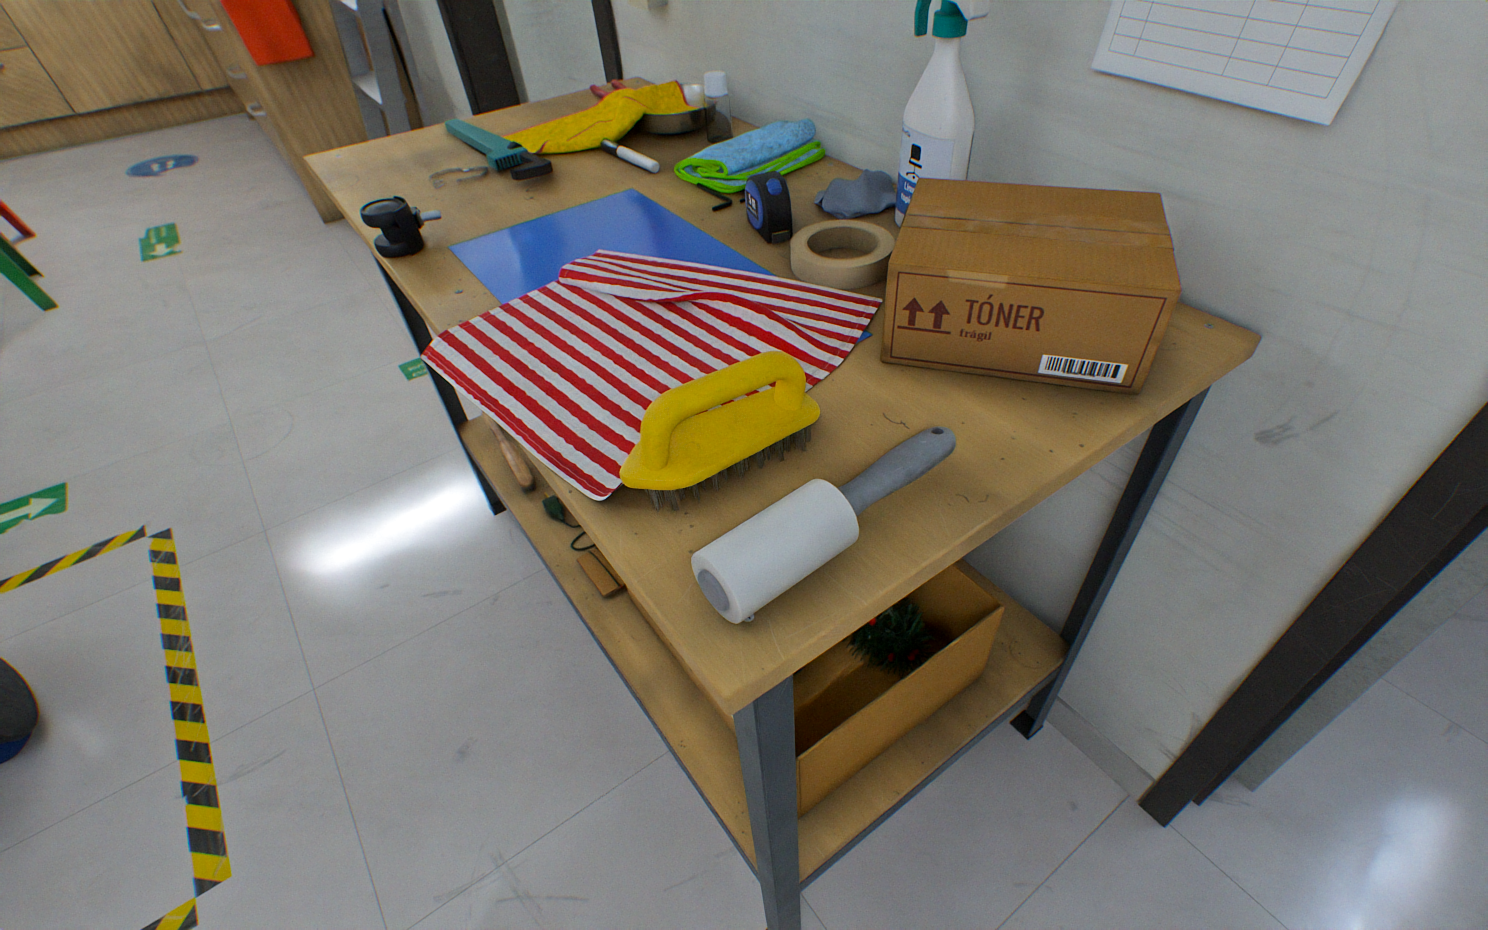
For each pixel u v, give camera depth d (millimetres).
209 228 2888
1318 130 570
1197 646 902
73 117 3589
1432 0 491
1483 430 563
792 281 758
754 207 819
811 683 1027
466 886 1092
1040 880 1059
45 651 1445
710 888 1073
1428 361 580
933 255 581
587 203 932
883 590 469
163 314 2404
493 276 801
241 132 3736
